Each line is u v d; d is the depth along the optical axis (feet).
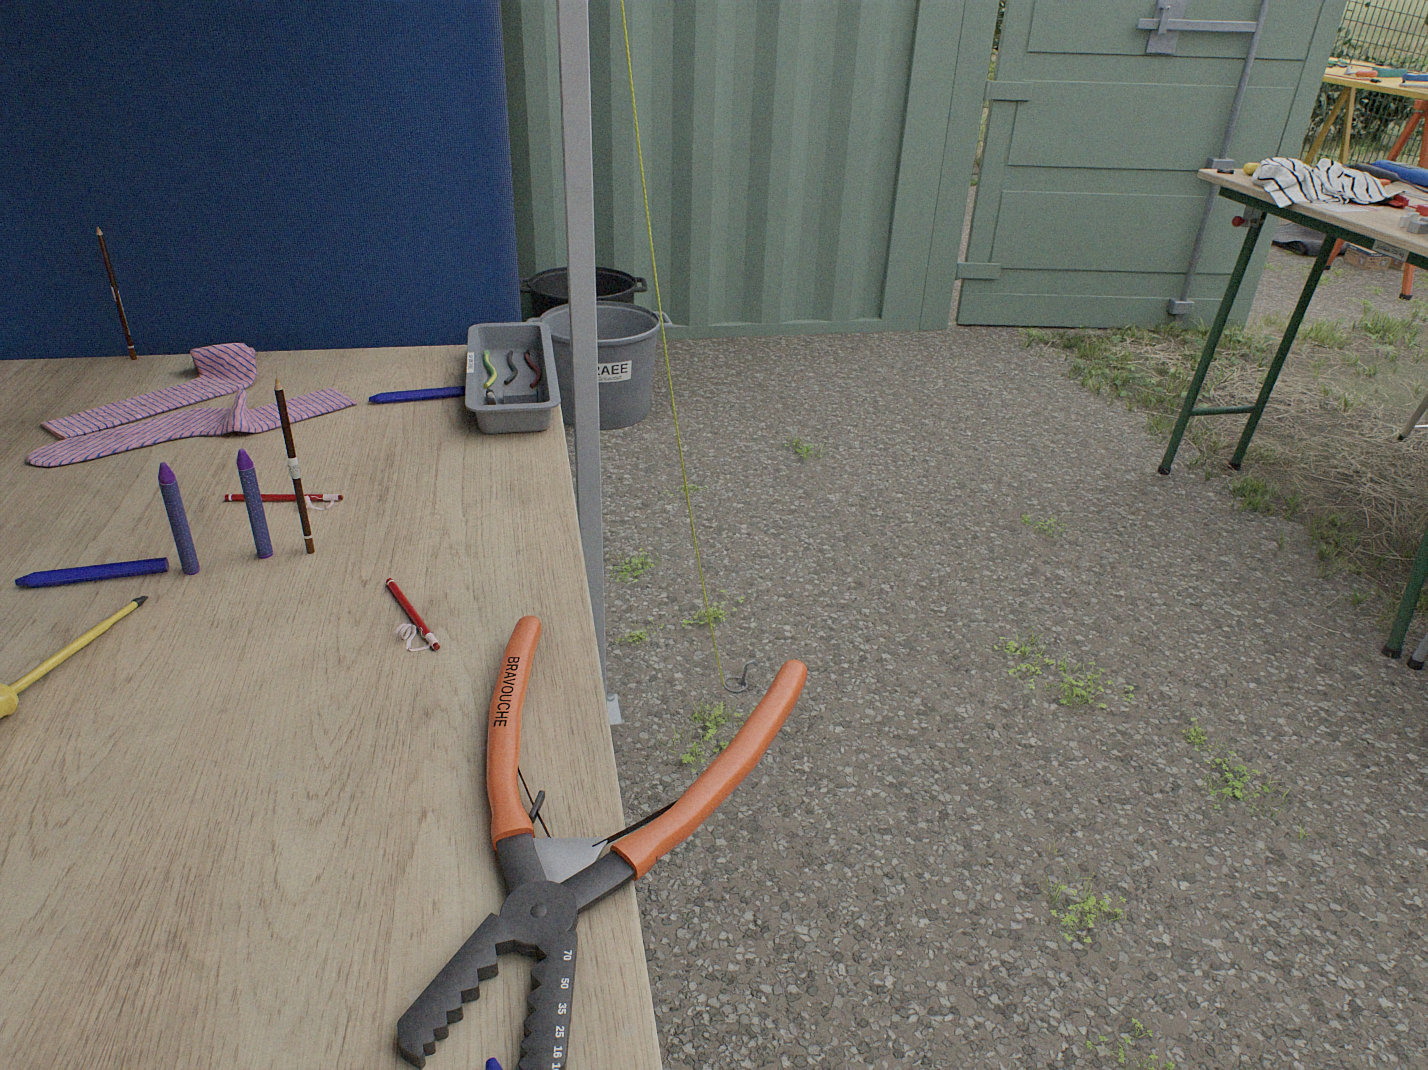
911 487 9.303
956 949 5.035
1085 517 8.913
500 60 4.505
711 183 11.661
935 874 5.436
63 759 2.337
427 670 2.656
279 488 3.484
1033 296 13.079
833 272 12.494
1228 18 11.476
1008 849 5.603
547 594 2.978
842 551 8.287
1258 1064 4.566
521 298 12.020
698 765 6.094
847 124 11.626
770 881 5.361
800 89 11.360
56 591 2.914
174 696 2.537
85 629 2.763
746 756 2.313
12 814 2.190
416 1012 1.778
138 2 4.093
